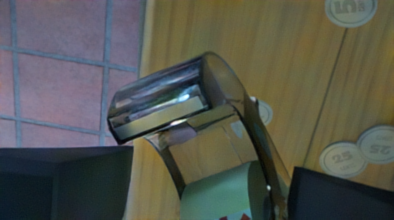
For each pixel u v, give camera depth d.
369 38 0.379
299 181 0.204
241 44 0.393
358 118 0.414
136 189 0.478
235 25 0.386
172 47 0.401
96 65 1.373
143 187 0.475
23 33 1.350
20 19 1.330
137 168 0.466
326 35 0.382
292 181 0.216
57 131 1.497
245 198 0.210
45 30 1.338
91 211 0.176
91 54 1.358
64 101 1.442
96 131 1.481
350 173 0.439
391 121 0.412
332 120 0.418
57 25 1.327
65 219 0.157
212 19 0.386
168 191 0.474
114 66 1.368
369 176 0.441
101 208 0.185
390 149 0.422
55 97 1.438
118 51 1.344
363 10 0.368
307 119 0.420
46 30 1.338
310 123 0.421
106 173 0.182
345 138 0.425
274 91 0.410
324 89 0.404
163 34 0.397
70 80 1.405
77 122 1.472
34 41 1.358
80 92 1.421
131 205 0.490
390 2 0.365
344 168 0.437
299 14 0.376
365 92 0.402
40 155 0.155
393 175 0.437
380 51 0.384
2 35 1.360
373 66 0.390
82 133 1.490
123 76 1.380
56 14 1.312
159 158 0.457
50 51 1.367
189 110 0.194
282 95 0.411
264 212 0.227
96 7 1.290
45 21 1.325
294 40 0.387
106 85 1.400
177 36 0.396
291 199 0.213
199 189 0.223
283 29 0.384
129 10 1.284
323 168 0.440
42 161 0.145
